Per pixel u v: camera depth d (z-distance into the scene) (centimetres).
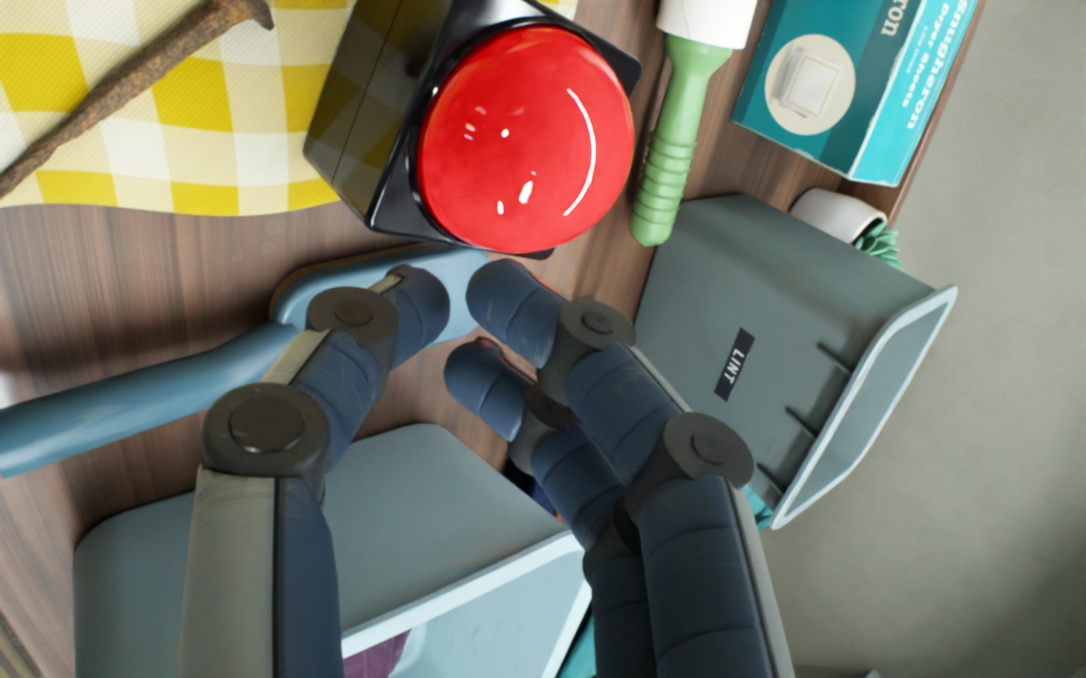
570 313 12.7
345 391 11.1
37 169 19.3
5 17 16.1
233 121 23.0
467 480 34.8
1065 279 47.9
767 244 38.0
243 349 25.7
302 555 8.3
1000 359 54.2
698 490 9.9
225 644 7.0
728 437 11.1
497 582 28.7
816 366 34.7
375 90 21.2
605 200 21.4
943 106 47.1
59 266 21.8
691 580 8.8
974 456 57.8
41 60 17.6
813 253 38.1
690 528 9.5
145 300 24.8
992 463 56.3
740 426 40.4
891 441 65.4
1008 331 53.2
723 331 40.1
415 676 56.7
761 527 59.1
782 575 80.8
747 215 42.0
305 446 9.6
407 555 29.7
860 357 32.2
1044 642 53.2
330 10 22.8
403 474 34.6
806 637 79.0
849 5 33.1
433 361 37.4
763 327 37.3
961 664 61.2
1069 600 50.8
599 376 11.9
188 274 25.5
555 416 13.8
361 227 29.5
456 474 35.1
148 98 20.6
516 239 21.4
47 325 22.6
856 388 32.5
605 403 11.6
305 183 26.4
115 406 22.2
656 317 44.9
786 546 79.6
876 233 48.3
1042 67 45.4
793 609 80.2
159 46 19.0
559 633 38.8
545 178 19.5
